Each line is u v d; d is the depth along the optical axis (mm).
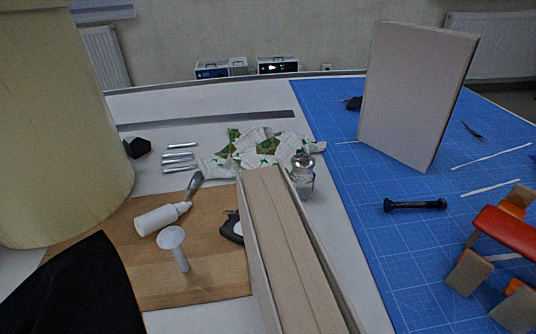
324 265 173
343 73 928
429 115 425
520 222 314
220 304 305
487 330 264
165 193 455
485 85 2720
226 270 338
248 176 242
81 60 337
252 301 307
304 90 803
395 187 454
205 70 1917
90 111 354
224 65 1954
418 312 284
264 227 196
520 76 2576
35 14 268
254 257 191
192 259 351
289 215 204
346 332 135
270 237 189
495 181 457
